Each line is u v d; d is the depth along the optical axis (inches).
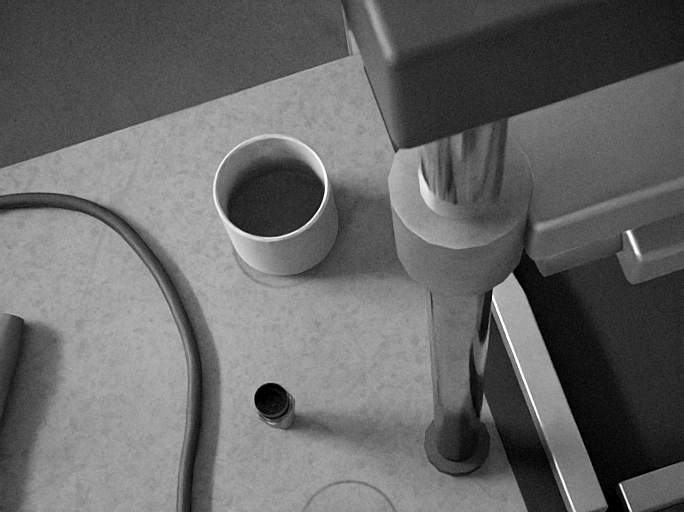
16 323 36.76
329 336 36.79
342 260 37.38
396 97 12.50
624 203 18.54
